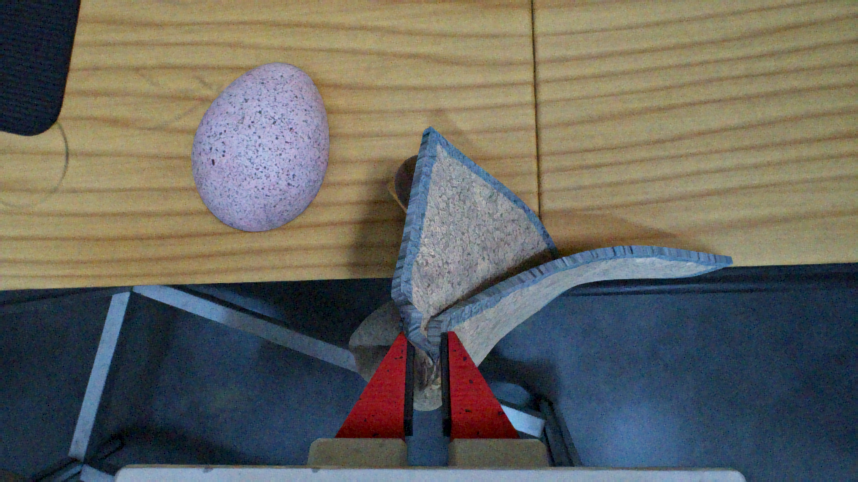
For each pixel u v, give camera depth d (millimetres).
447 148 188
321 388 1194
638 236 255
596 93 255
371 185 270
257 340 1210
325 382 1193
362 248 272
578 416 1126
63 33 285
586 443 1125
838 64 241
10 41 289
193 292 1095
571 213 258
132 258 288
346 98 270
